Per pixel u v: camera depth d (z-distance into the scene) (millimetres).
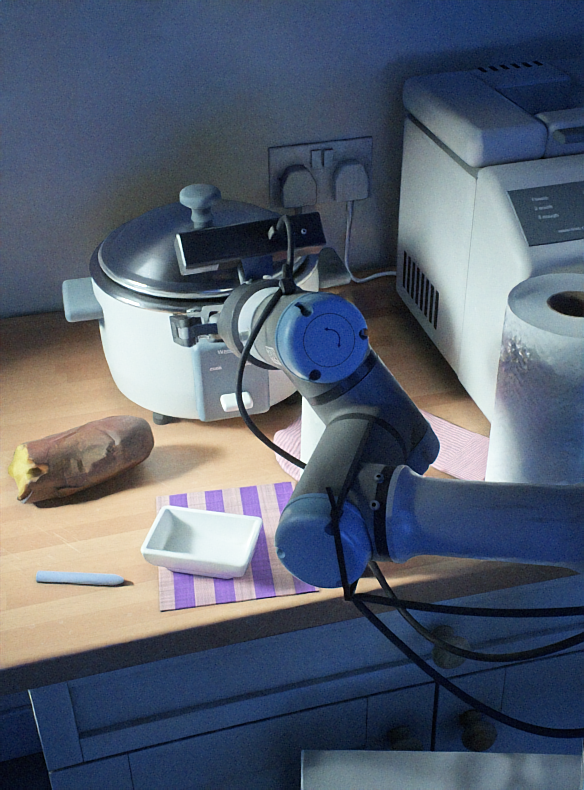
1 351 1226
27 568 899
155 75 1193
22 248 1272
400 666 984
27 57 1148
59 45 1149
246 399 1003
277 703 967
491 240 966
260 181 1301
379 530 592
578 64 1151
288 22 1198
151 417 1097
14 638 830
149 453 1001
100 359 1204
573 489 569
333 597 862
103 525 946
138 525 944
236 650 922
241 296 767
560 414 833
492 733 1028
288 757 1018
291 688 963
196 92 1216
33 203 1243
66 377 1171
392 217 1381
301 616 863
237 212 1067
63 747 922
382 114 1293
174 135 1239
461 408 1098
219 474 1007
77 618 846
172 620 841
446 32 1254
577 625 1025
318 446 659
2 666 808
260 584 871
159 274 990
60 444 967
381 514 591
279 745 1004
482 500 580
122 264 1018
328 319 645
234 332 770
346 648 960
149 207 1283
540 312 826
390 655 983
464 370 1091
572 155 996
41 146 1206
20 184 1226
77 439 973
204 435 1065
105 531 938
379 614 933
